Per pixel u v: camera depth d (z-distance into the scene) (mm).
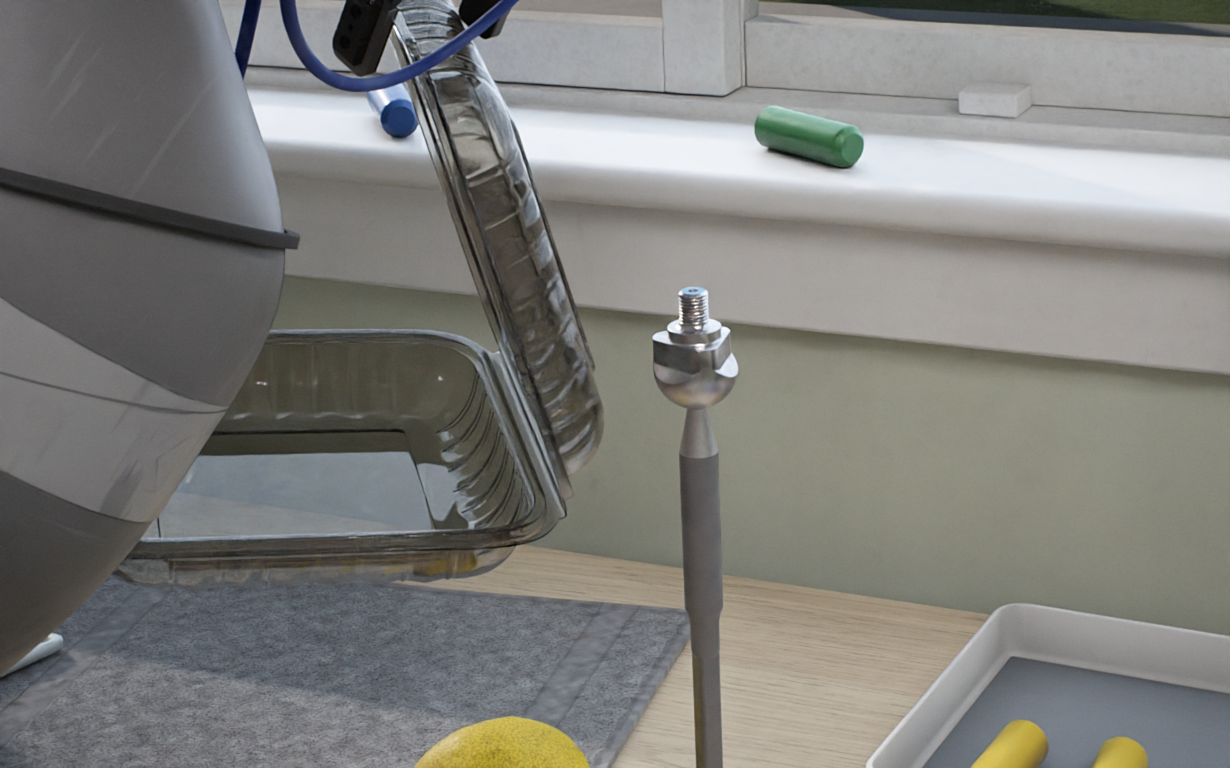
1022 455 1455
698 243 1482
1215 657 1315
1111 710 1300
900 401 1477
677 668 1380
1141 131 1462
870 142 1500
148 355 568
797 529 1534
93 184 555
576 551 1608
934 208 1391
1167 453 1417
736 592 1471
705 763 1091
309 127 1592
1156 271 1368
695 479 1044
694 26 1570
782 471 1526
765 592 1469
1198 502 1418
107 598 1489
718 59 1570
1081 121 1486
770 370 1507
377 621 1443
